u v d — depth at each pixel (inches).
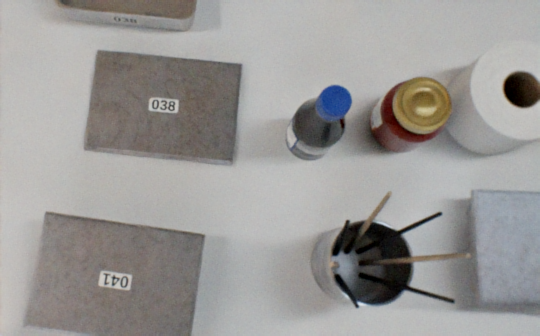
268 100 33.42
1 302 31.35
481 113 29.30
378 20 34.32
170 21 32.71
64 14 34.42
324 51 33.97
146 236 29.83
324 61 33.86
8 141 32.99
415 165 32.71
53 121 33.21
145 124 32.68
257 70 33.76
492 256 29.62
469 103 29.83
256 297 31.37
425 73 33.71
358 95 33.47
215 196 32.39
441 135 33.02
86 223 29.96
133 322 29.04
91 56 33.93
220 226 32.08
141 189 32.47
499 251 29.67
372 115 32.29
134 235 29.84
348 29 34.22
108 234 29.85
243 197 32.38
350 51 33.97
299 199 32.36
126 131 32.61
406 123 28.91
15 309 31.27
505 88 32.09
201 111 32.82
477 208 30.09
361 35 34.15
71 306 29.19
